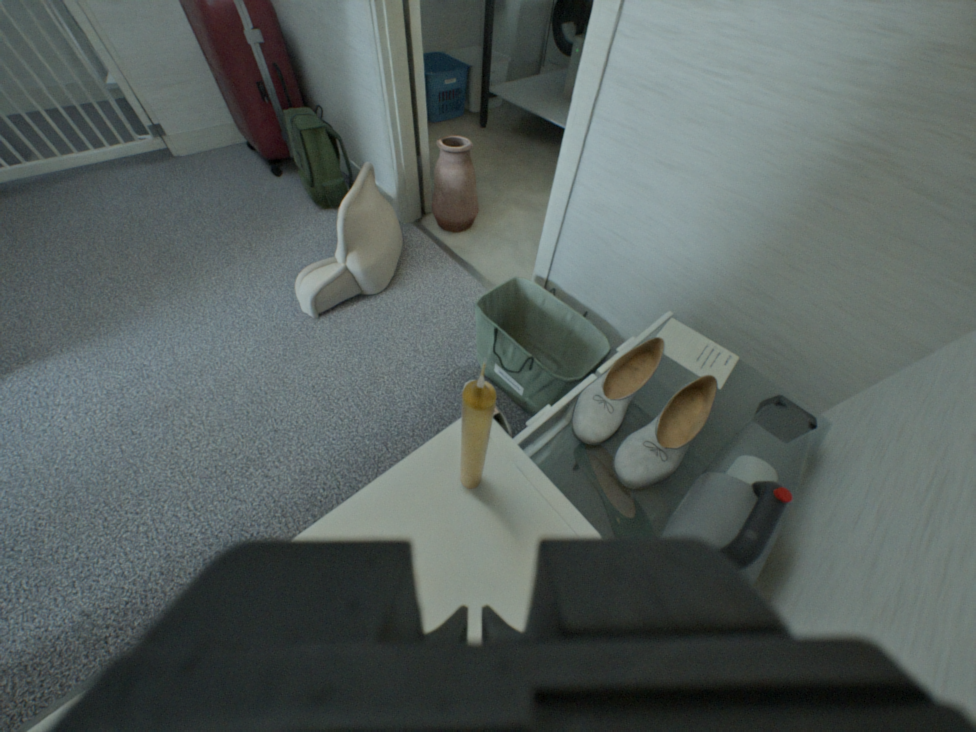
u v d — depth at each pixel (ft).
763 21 1.749
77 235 5.270
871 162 1.709
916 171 1.620
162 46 5.785
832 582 1.198
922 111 1.527
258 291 4.869
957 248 1.640
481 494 1.164
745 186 2.137
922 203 1.653
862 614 1.017
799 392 2.492
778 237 2.138
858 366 2.154
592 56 2.396
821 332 2.213
